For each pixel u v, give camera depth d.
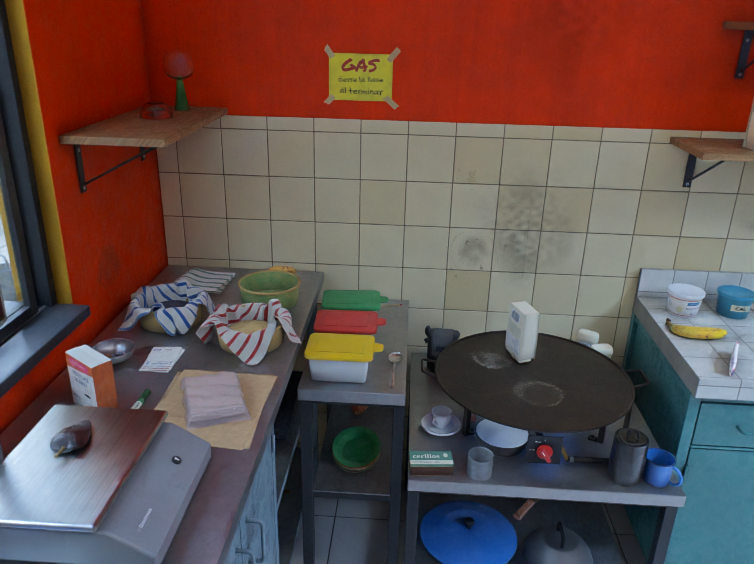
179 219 2.272
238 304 1.844
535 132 2.089
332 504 2.502
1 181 1.472
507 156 2.122
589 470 1.788
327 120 2.114
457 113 2.084
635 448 1.675
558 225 2.198
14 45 1.454
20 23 1.436
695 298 2.059
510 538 2.123
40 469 1.124
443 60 2.027
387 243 2.259
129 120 1.804
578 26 1.967
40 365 1.549
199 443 1.290
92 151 1.754
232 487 1.248
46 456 1.157
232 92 2.102
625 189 2.141
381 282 2.315
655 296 2.242
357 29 2.008
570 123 2.074
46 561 1.051
